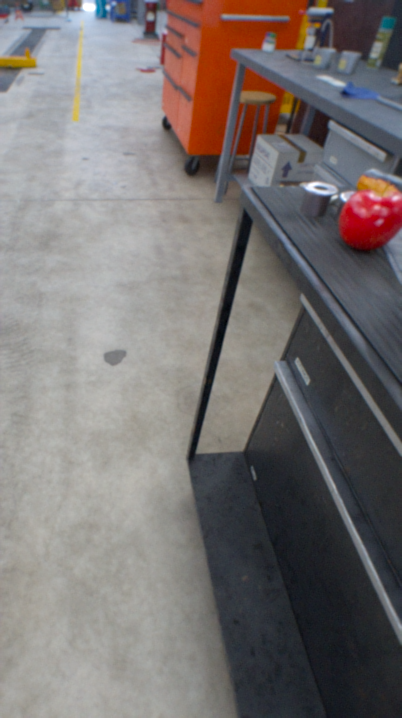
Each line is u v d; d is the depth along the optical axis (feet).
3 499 4.470
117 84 21.194
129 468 4.788
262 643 3.097
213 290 7.497
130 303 7.135
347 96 5.099
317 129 9.464
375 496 2.187
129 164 12.339
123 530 4.259
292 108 12.633
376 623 2.224
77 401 5.501
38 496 4.507
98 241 8.745
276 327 6.762
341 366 2.450
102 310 6.970
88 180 11.307
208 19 9.035
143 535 4.226
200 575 3.956
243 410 5.460
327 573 2.714
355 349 1.301
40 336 6.445
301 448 3.013
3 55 27.348
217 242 8.852
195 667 3.425
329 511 2.659
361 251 1.718
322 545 2.765
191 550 4.127
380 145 4.090
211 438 5.121
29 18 48.844
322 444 2.634
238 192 10.952
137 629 3.616
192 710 3.222
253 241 8.935
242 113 9.470
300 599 3.127
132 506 4.452
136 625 3.638
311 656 2.986
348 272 1.591
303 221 1.915
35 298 7.181
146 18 36.216
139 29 42.332
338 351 2.315
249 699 2.854
